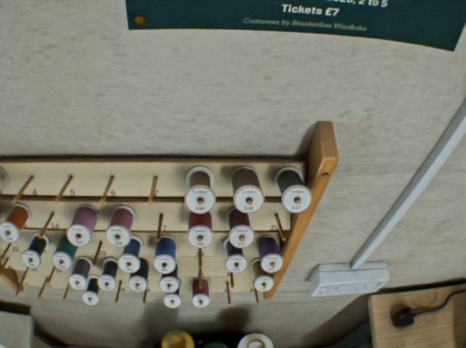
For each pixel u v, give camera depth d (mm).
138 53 391
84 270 710
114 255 681
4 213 576
